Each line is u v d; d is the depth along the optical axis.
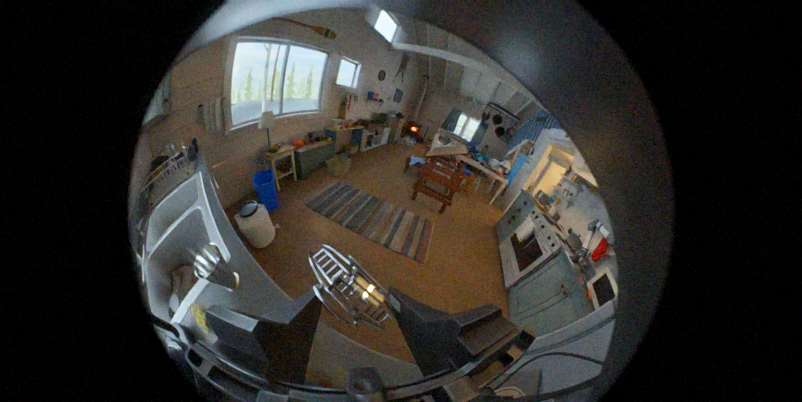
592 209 0.772
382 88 3.054
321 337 0.177
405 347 0.785
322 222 1.451
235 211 1.048
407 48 2.025
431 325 0.055
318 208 1.572
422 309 0.072
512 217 1.894
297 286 0.884
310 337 0.056
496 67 2.451
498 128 2.646
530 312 0.838
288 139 1.627
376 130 3.507
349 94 2.223
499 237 2.175
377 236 1.536
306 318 0.057
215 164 0.685
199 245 0.200
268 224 0.968
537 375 0.115
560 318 0.498
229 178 0.942
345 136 2.922
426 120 5.938
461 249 1.749
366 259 1.298
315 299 0.074
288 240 1.143
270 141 1.346
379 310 0.974
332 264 1.148
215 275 0.099
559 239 0.909
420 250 1.558
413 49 2.012
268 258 0.927
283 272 0.911
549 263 0.916
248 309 0.143
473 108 4.988
